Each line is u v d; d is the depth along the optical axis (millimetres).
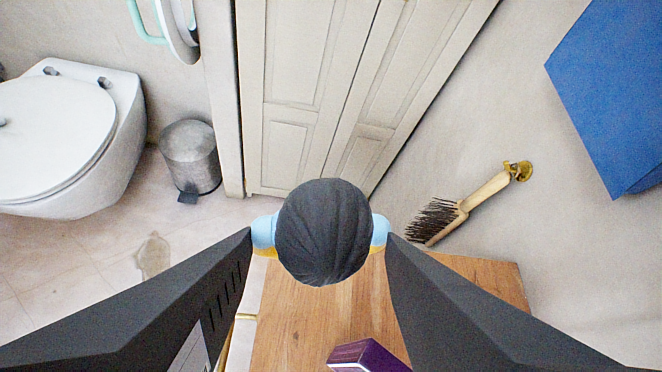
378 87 763
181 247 1165
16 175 739
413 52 670
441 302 63
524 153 461
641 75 282
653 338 275
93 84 938
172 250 1152
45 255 1060
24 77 893
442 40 647
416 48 661
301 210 67
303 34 650
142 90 1079
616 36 310
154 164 1323
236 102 837
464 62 676
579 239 356
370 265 393
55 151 790
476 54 633
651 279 283
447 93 731
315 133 915
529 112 464
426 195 755
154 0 526
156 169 1313
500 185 473
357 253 67
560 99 413
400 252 83
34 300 987
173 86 1084
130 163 1078
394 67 705
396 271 86
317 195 67
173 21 584
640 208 301
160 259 1127
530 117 460
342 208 65
